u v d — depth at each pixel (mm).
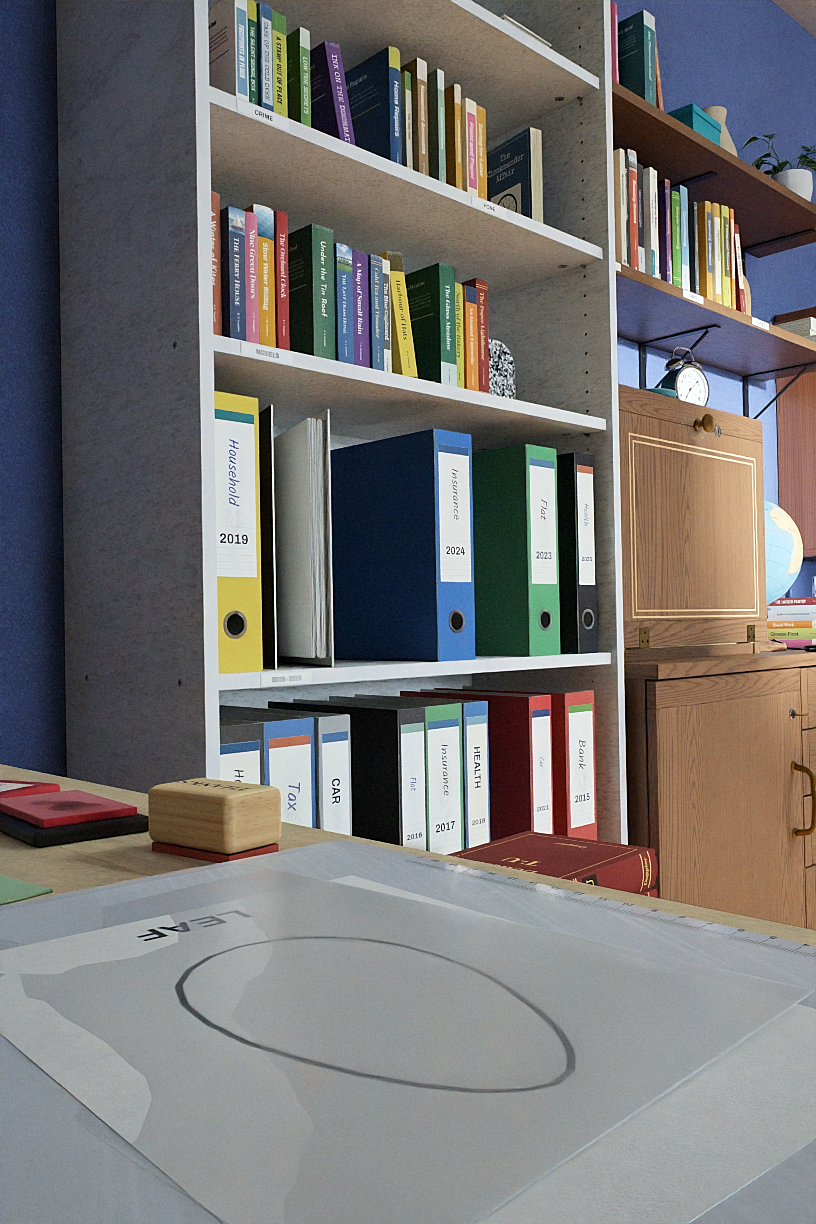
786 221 2483
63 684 1355
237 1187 169
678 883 1691
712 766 1776
